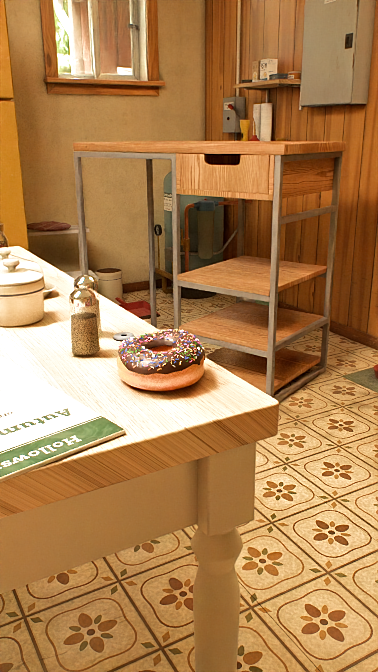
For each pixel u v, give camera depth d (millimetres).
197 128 3978
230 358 2680
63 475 533
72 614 1347
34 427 580
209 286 2351
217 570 706
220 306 3713
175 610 1356
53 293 1084
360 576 1455
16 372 714
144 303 3671
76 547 611
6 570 579
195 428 592
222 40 3665
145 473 578
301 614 1342
